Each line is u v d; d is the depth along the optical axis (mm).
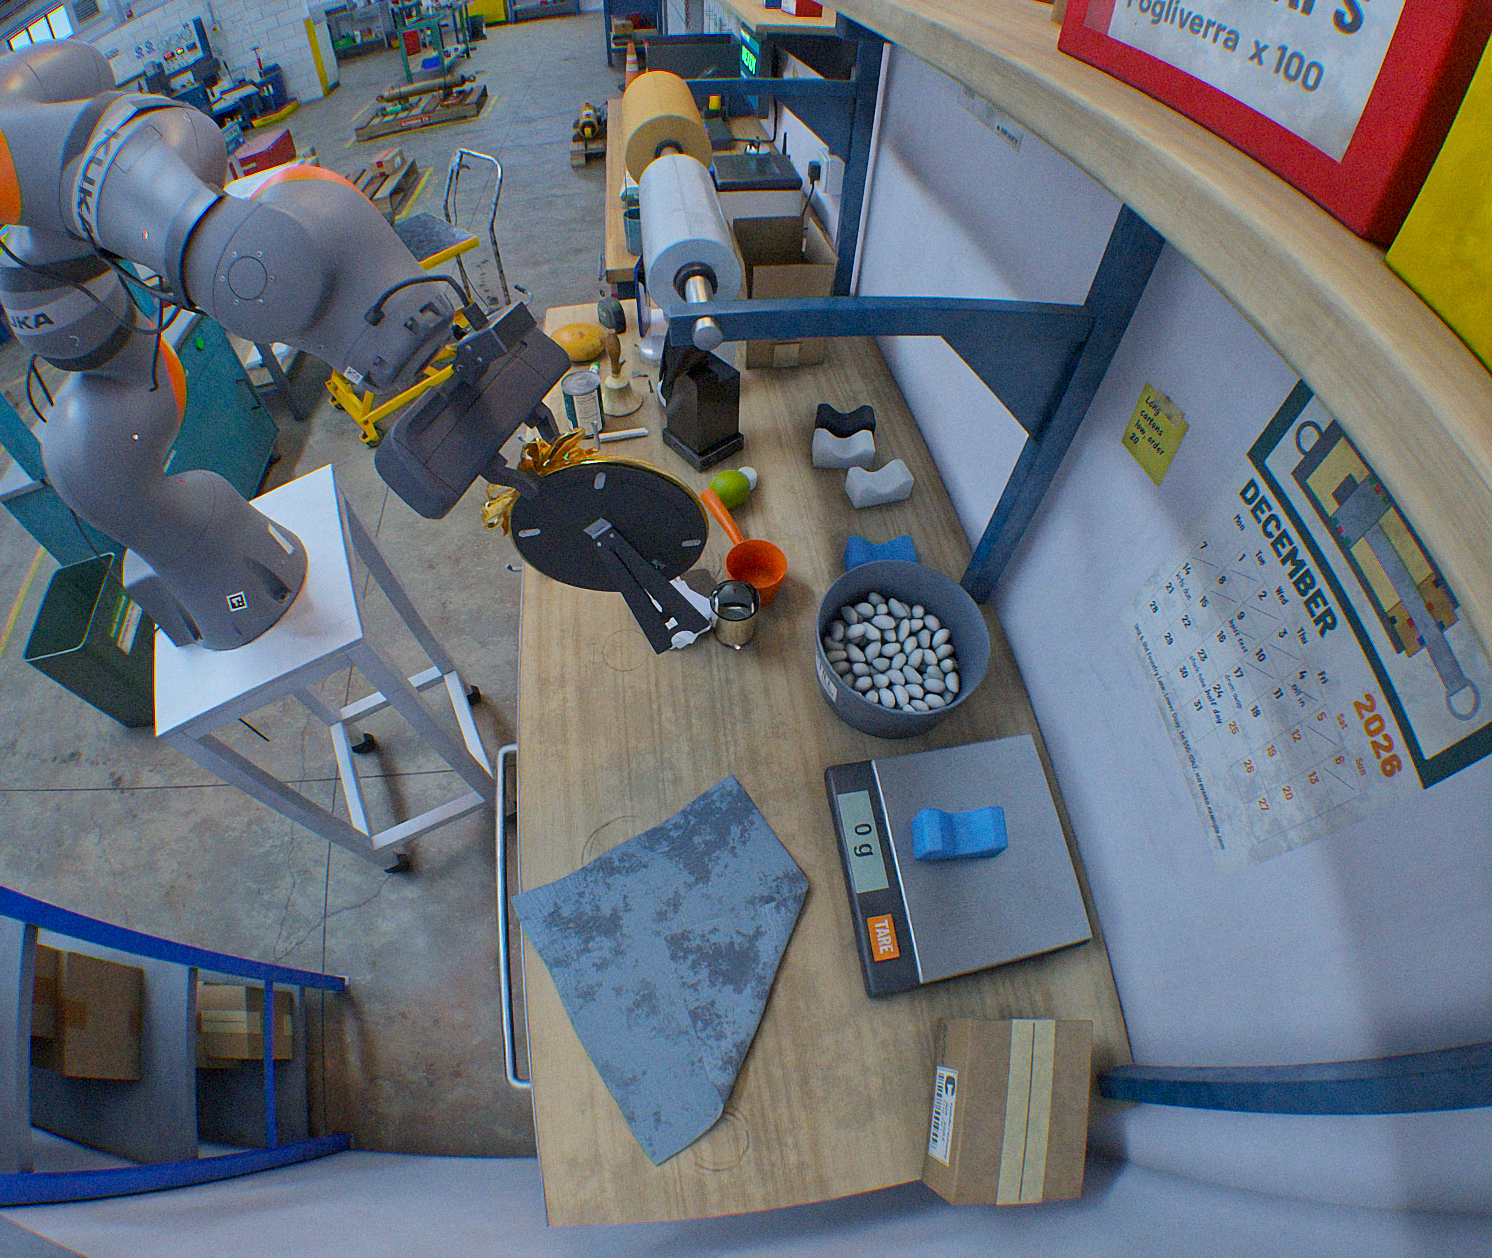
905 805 757
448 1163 1132
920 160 941
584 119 3790
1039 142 625
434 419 456
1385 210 94
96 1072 680
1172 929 583
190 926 1427
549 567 632
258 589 845
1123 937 672
